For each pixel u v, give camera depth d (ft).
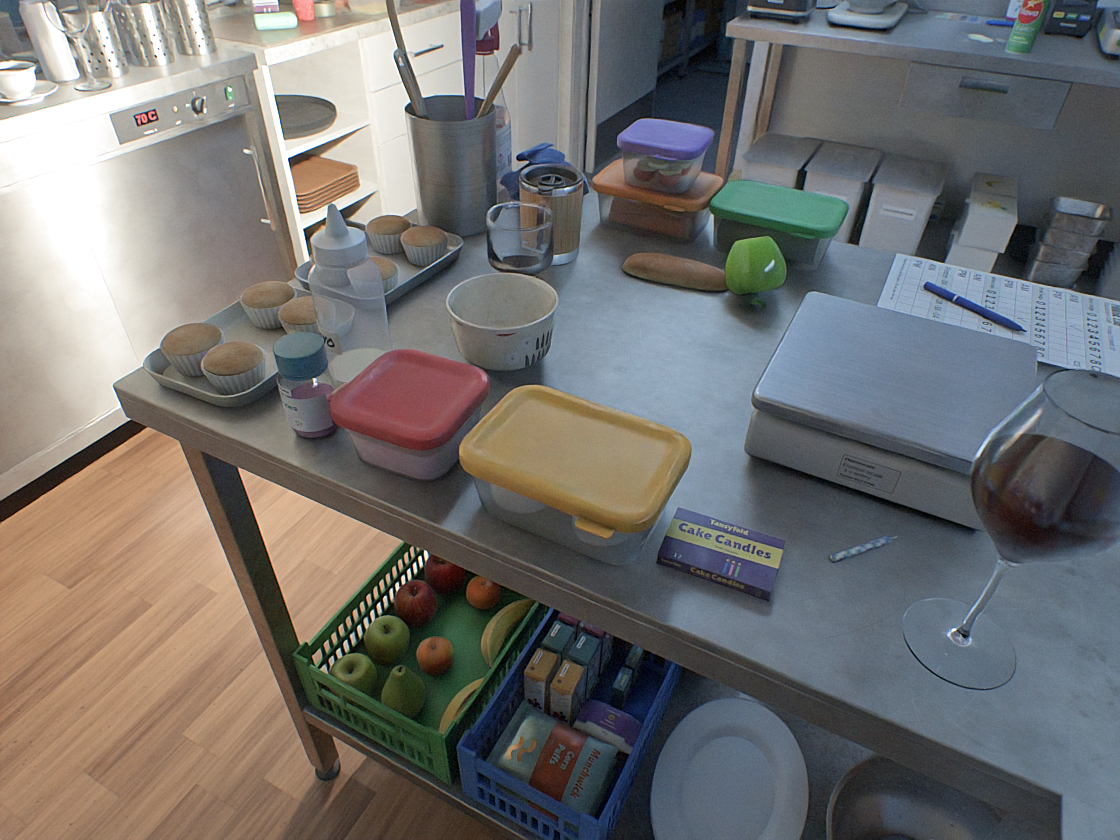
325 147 8.365
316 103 7.935
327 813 4.279
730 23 7.625
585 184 3.900
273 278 7.371
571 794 3.275
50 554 5.724
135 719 4.696
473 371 2.291
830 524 2.117
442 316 2.961
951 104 7.136
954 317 3.016
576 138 11.650
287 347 2.198
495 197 3.562
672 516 2.128
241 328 2.839
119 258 5.866
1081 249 7.683
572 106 11.210
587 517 1.839
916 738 1.643
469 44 3.435
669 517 2.124
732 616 1.861
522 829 3.463
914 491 2.085
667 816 3.424
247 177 6.717
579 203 3.207
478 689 3.552
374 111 7.811
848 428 2.056
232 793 4.354
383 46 7.611
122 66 5.545
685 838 3.358
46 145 5.052
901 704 1.683
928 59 6.998
